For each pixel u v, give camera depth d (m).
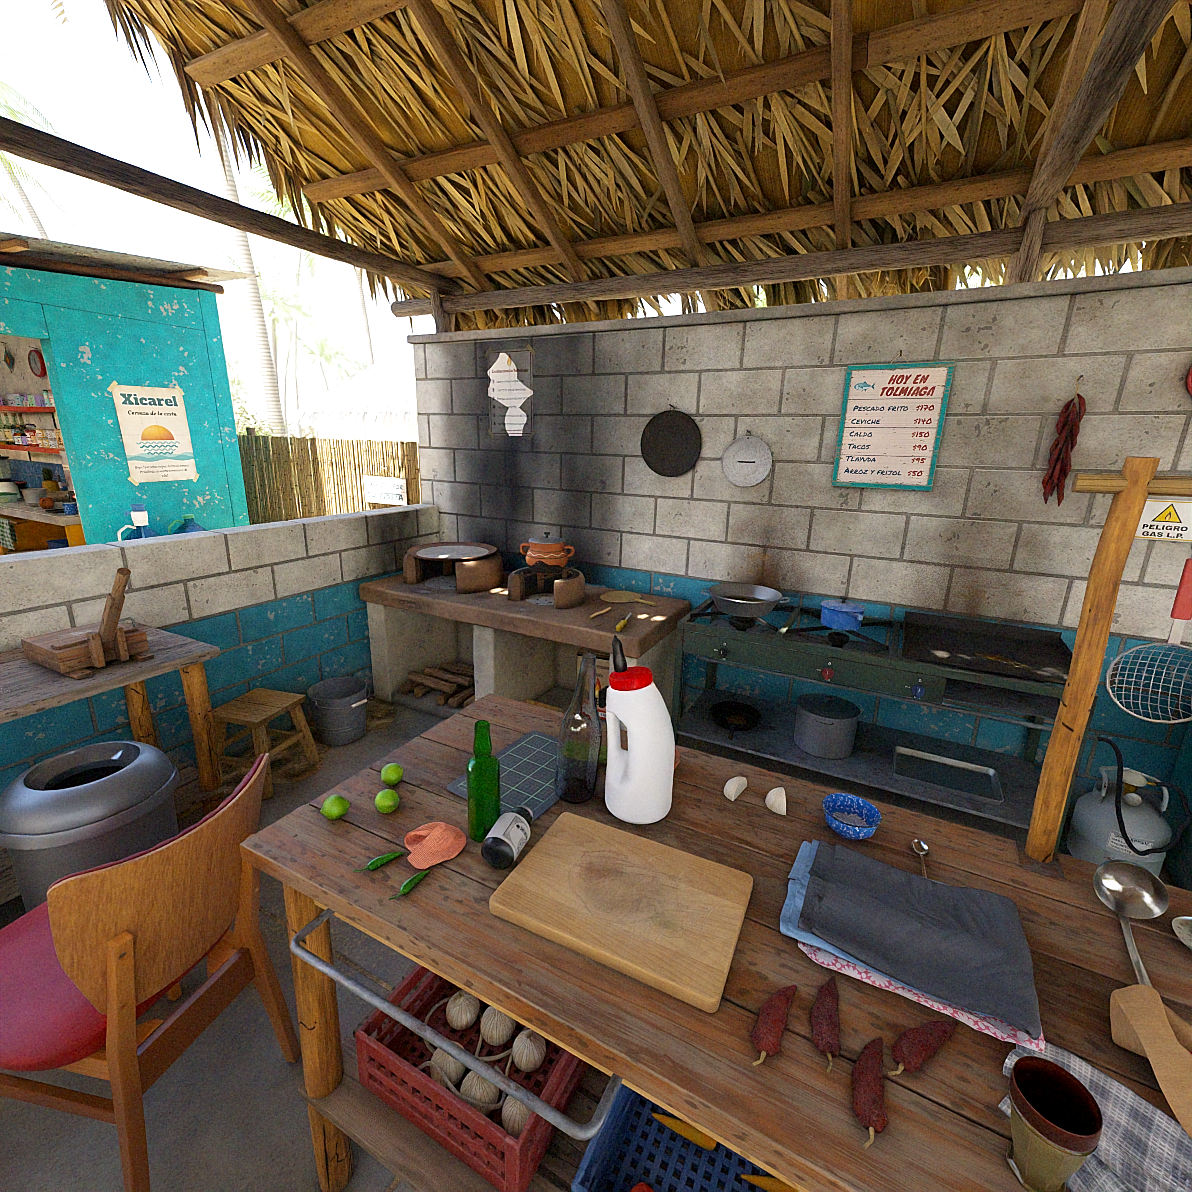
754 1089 0.679
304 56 2.480
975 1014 0.758
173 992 1.669
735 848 1.062
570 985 0.795
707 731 2.714
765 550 2.921
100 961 1.049
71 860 1.560
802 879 0.955
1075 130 1.710
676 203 2.668
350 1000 1.686
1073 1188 0.606
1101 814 2.141
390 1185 1.294
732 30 2.093
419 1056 1.274
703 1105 0.665
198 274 3.871
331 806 1.099
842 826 1.066
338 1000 1.686
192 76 2.778
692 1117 0.677
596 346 3.107
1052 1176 0.581
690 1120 0.761
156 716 2.557
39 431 5.149
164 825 1.737
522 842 1.011
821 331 2.597
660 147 2.433
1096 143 2.218
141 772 1.668
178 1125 1.398
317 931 1.110
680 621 2.595
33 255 3.529
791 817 1.151
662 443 3.043
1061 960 0.862
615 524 3.292
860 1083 0.678
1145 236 2.219
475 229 3.362
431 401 3.720
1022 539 2.424
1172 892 0.996
